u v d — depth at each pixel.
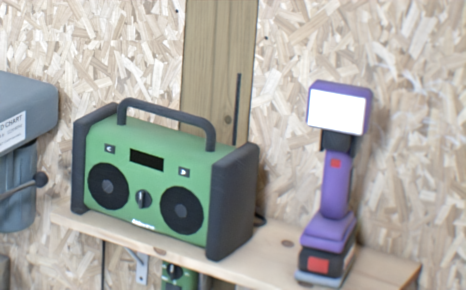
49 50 2.562
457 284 2.219
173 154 2.228
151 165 2.246
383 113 2.212
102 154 2.302
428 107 2.165
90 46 2.507
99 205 2.332
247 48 2.323
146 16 2.420
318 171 2.310
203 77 2.388
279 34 2.281
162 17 2.402
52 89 2.504
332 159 2.140
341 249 2.126
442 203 2.196
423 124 2.178
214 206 2.184
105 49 2.490
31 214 2.578
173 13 2.387
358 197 2.280
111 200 2.313
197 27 2.367
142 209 2.282
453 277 2.220
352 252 2.215
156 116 2.467
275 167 2.355
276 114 2.326
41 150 2.640
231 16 2.323
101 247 2.622
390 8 2.156
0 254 2.767
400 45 2.164
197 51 2.381
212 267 2.212
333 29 2.222
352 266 2.225
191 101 2.416
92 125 2.319
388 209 2.254
